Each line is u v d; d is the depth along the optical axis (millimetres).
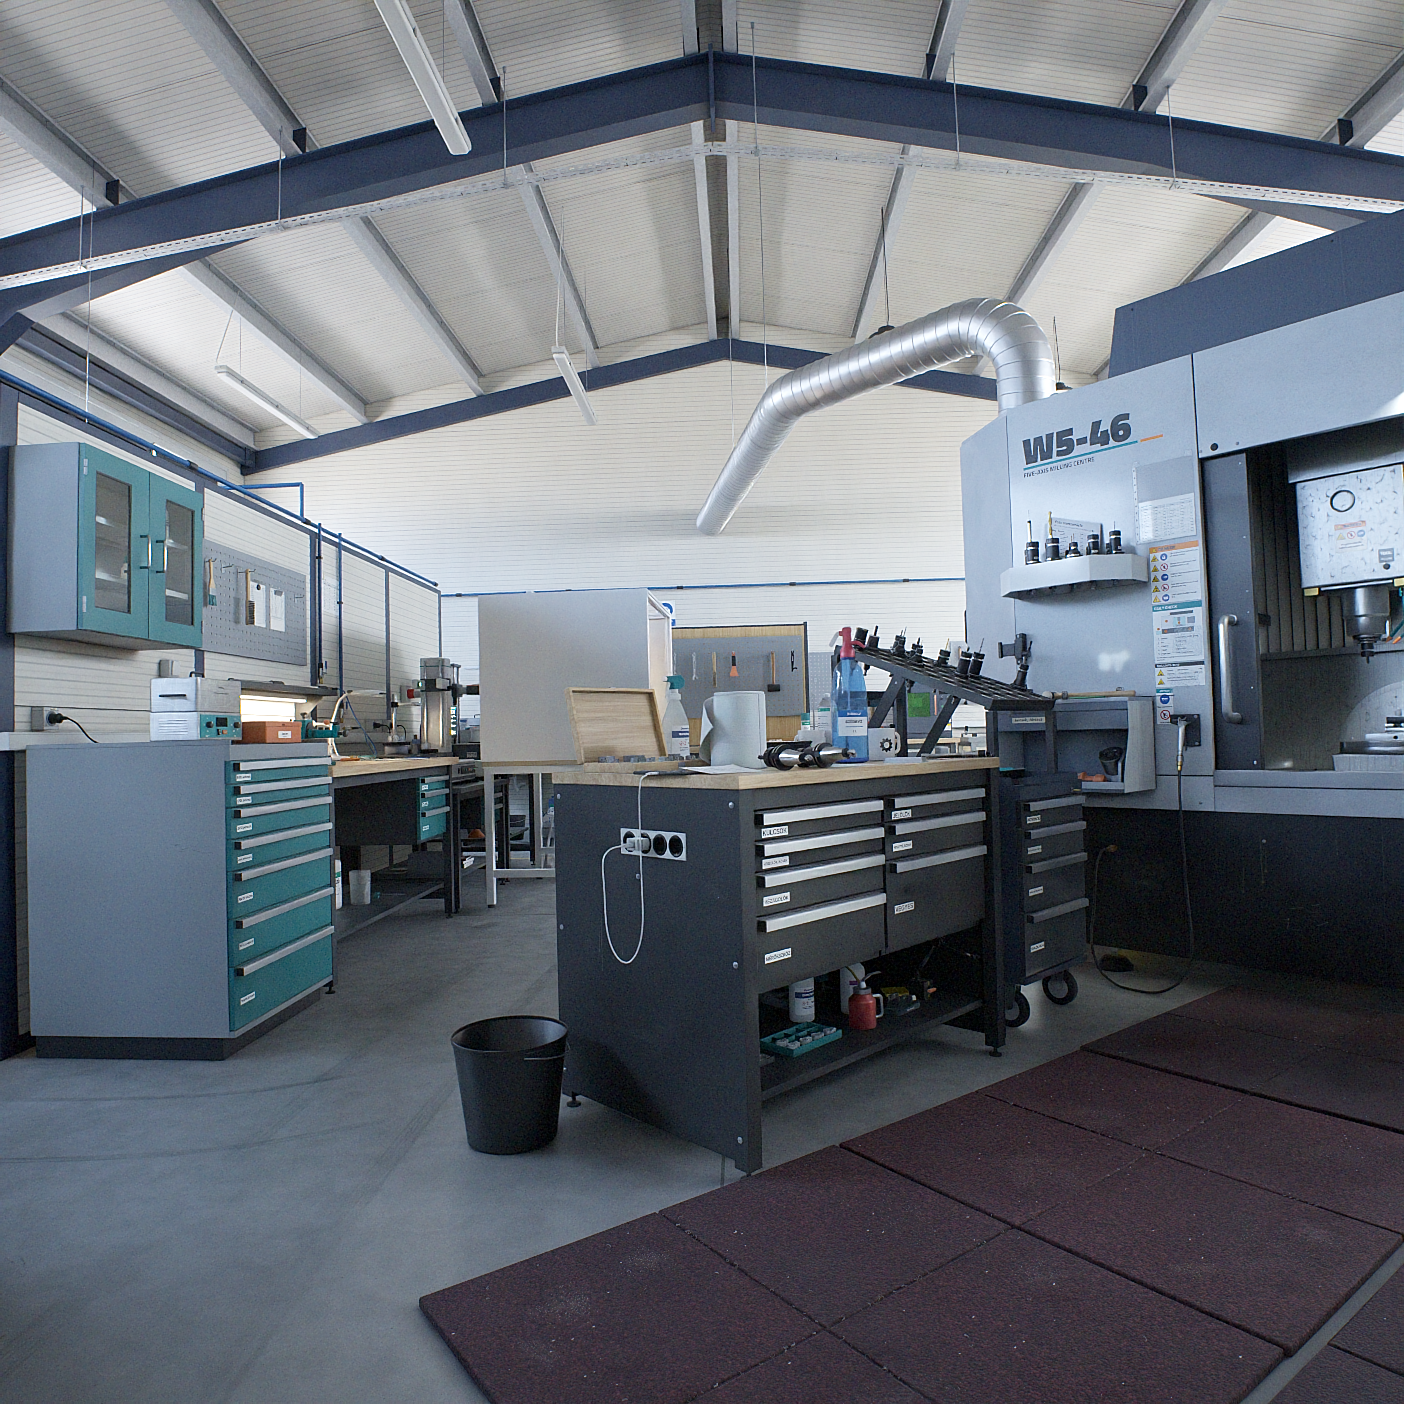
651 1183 2066
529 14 5087
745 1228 1825
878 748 2797
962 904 2730
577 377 7175
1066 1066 2648
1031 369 4534
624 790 2342
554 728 5524
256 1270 1731
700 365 9469
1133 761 3449
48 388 6798
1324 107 5212
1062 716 3643
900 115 5361
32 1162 2188
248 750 3056
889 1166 2074
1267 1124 2201
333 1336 1531
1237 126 5507
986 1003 2823
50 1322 1559
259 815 3114
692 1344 1470
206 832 2935
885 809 2483
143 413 7971
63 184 5518
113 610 3148
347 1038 3133
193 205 5538
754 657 7350
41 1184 2074
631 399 9493
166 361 7861
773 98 5399
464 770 5862
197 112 5225
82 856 2951
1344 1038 2770
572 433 9509
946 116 5349
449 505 9541
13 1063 2894
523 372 9554
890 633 9297
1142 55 5103
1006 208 6793
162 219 5544
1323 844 3148
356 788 4857
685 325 9467
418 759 4713
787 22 5338
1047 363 4553
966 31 5171
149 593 3347
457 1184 2077
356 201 5531
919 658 3470
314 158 5492
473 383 9199
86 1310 1596
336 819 4856
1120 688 3603
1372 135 5060
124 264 5545
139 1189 2055
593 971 2429
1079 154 5249
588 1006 2444
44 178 5429
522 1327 1522
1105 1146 2128
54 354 6679
